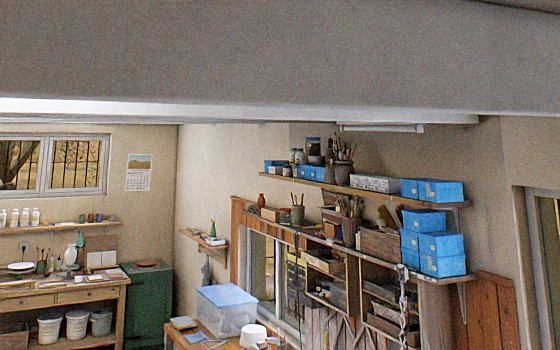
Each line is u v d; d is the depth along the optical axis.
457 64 0.923
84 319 5.083
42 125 5.732
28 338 5.032
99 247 5.614
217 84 0.715
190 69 0.703
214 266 4.936
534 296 2.163
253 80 0.741
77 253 5.492
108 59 0.658
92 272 5.339
